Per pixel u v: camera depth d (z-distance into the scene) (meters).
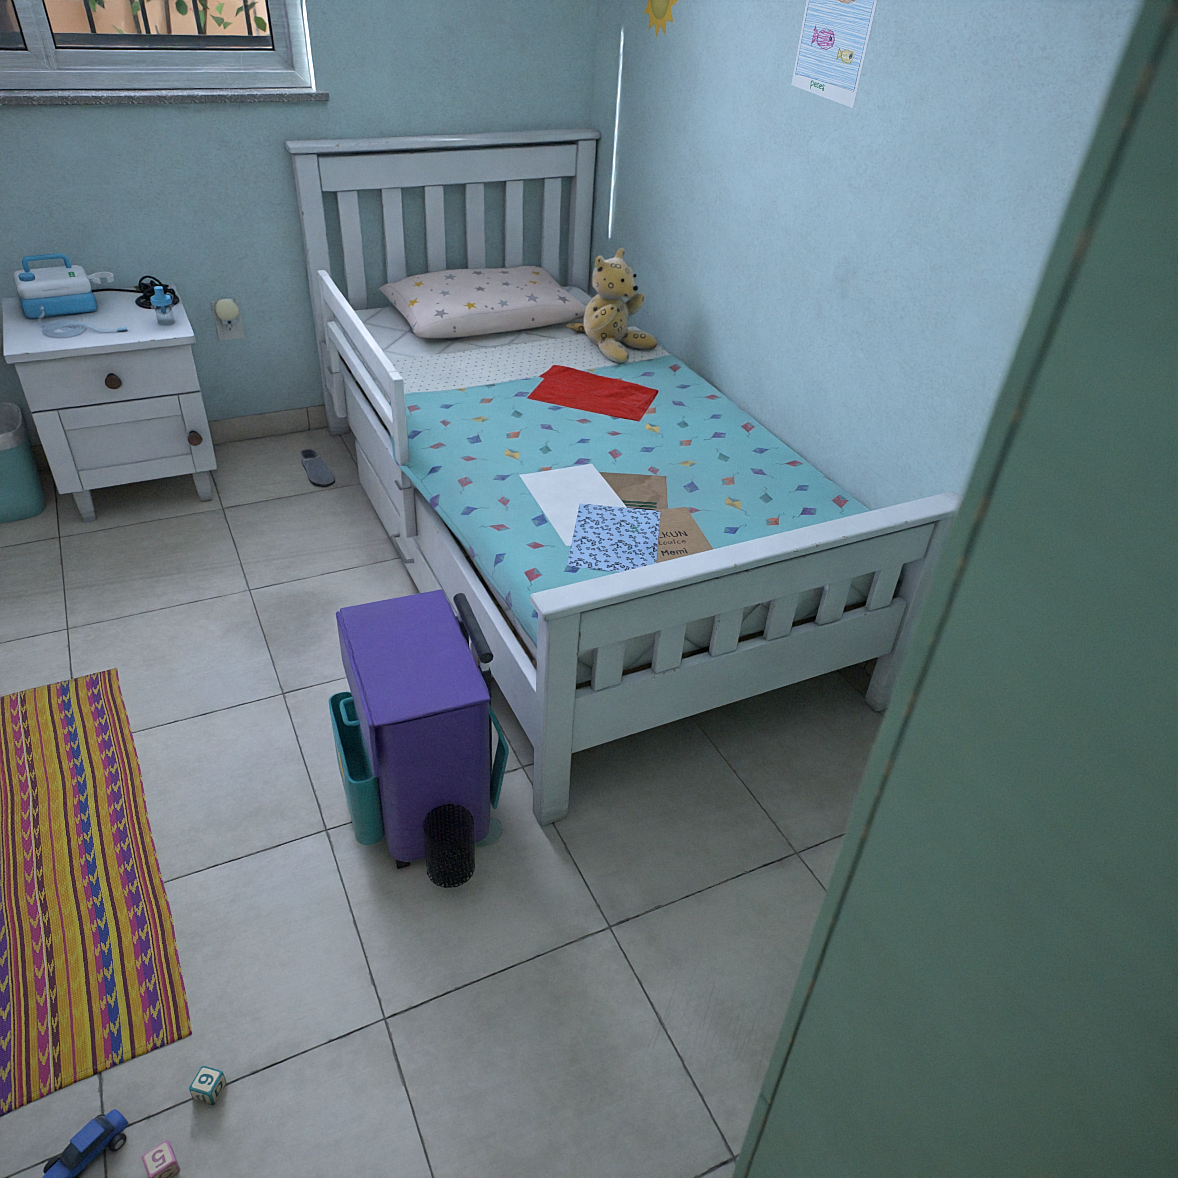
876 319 1.951
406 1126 1.396
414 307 2.580
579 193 2.888
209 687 2.084
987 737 0.514
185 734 1.972
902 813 0.595
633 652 1.729
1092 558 0.430
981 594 0.494
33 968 1.559
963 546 0.499
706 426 2.276
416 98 2.606
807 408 2.218
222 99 2.397
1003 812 0.516
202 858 1.737
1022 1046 0.547
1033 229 1.583
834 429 2.147
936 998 0.608
